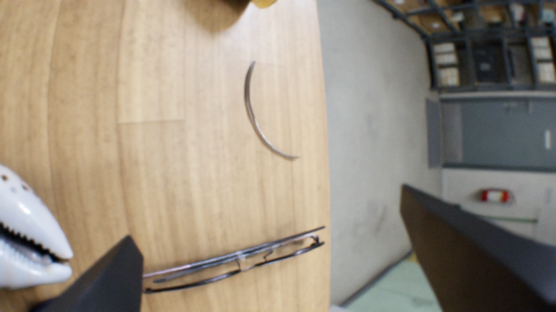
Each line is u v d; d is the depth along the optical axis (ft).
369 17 6.488
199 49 0.515
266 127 0.636
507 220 8.449
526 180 7.751
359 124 6.066
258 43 0.611
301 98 0.707
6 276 0.179
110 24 0.387
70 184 0.362
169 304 0.480
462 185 10.085
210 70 0.536
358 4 6.150
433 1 5.831
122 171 0.428
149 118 0.459
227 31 0.555
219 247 0.562
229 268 0.578
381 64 6.811
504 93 8.176
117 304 0.193
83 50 0.360
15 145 0.287
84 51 0.362
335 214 5.583
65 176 0.356
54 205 0.340
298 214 0.713
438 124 10.222
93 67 0.378
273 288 0.664
